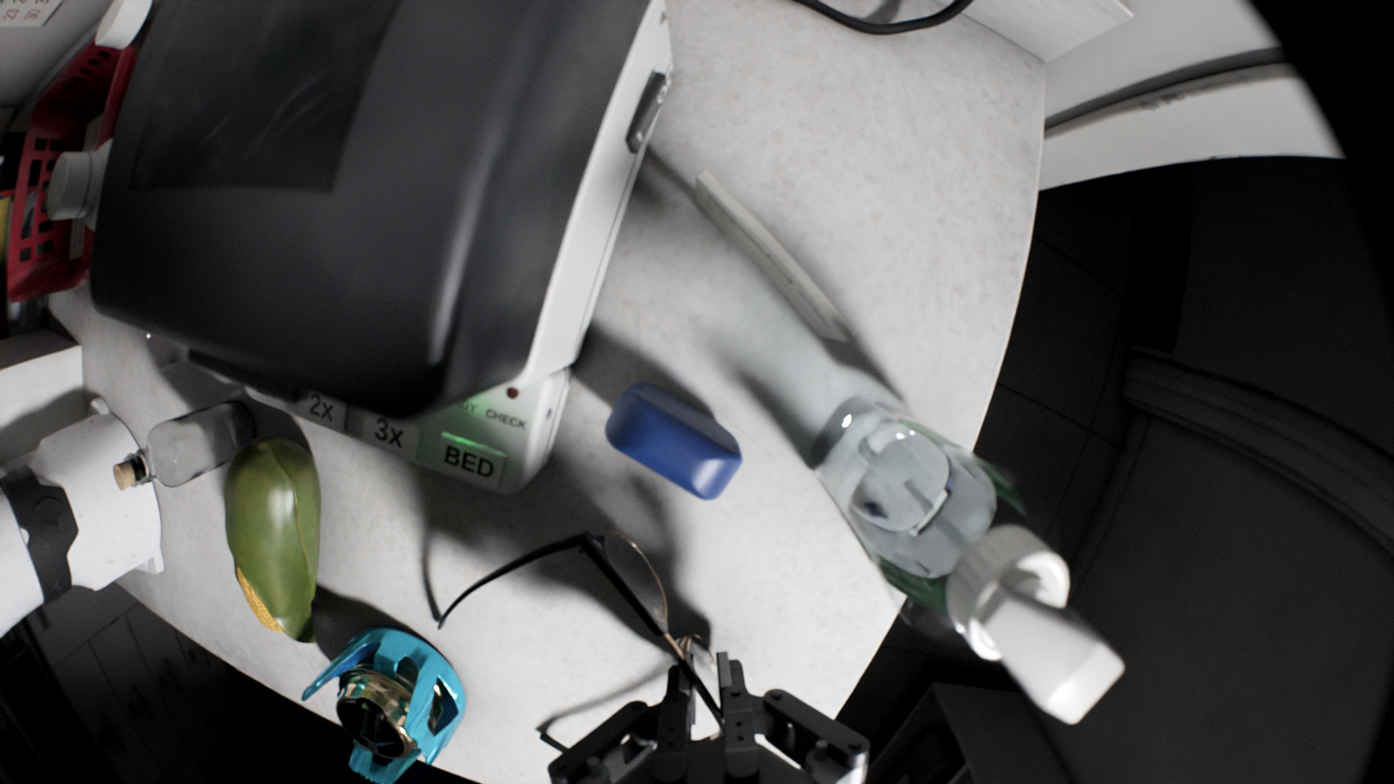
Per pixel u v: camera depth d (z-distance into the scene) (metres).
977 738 0.960
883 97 0.146
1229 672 0.398
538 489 0.242
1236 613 0.421
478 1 0.056
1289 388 0.250
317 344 0.085
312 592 0.269
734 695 0.203
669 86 0.161
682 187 0.179
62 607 0.827
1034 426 0.964
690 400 0.214
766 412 0.211
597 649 0.275
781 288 0.183
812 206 0.173
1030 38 0.100
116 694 1.054
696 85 0.159
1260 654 0.316
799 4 0.133
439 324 0.082
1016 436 0.985
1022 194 0.147
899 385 0.195
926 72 0.135
